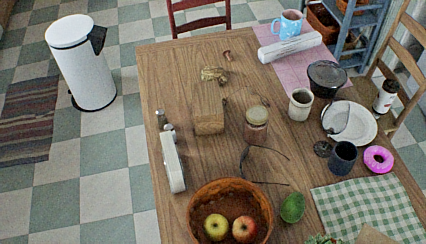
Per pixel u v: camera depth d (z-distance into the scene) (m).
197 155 1.116
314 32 1.438
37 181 1.923
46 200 1.841
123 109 2.266
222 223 0.892
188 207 0.908
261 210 0.946
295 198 0.932
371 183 1.016
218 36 1.522
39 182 1.918
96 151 2.051
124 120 2.206
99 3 3.180
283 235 0.930
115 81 2.446
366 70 2.358
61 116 2.249
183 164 1.095
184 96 1.290
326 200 0.989
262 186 1.033
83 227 1.735
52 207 1.813
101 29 1.902
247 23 2.845
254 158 1.099
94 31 1.878
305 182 1.035
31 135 2.145
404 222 0.927
